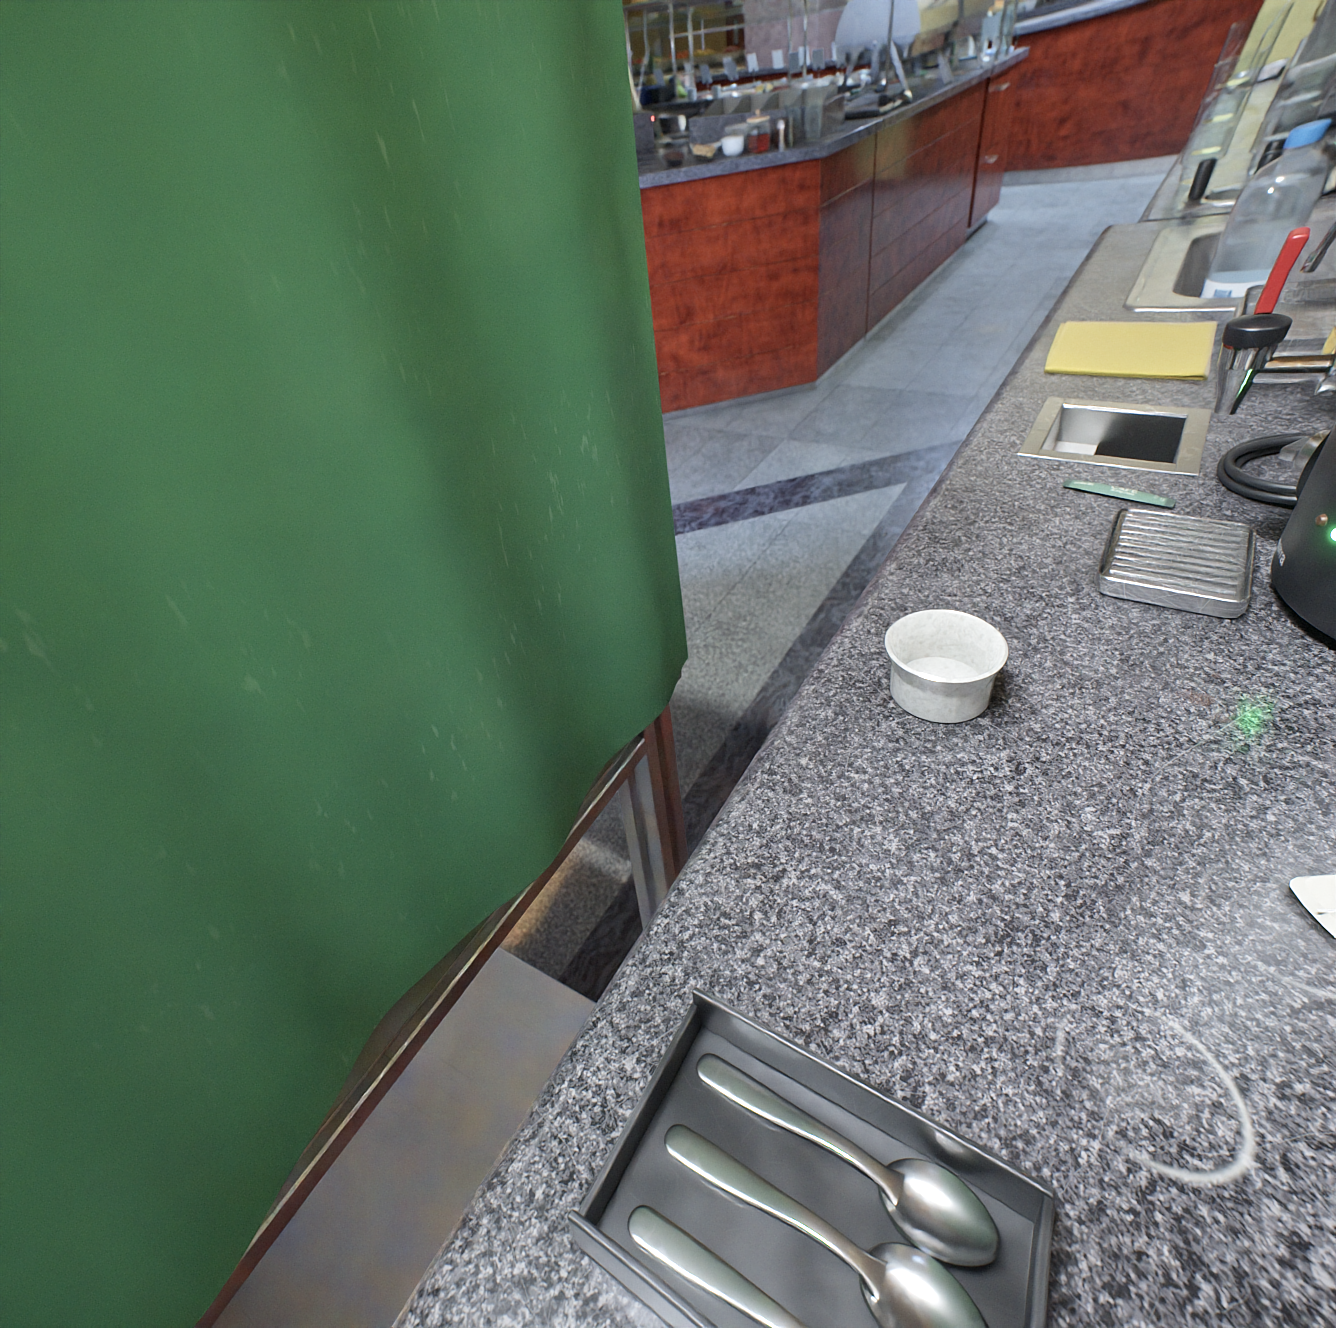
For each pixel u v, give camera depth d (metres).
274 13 0.264
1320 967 0.390
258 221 0.271
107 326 0.246
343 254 0.297
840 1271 0.311
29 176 0.227
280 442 0.297
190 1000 0.321
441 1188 0.974
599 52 0.412
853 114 3.581
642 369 0.509
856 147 3.343
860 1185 0.332
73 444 0.249
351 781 0.370
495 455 0.404
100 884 0.282
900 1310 0.300
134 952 0.297
